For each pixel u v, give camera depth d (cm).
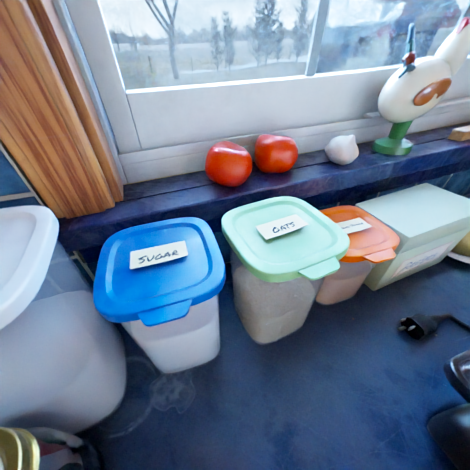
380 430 25.2
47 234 17.6
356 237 30.6
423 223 32.7
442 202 36.6
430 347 31.6
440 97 34.1
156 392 28.4
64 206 26.6
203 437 25.1
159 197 30.9
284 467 23.2
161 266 21.6
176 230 25.9
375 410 26.5
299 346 32.1
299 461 23.5
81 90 22.8
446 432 21.2
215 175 30.7
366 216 33.6
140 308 17.9
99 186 26.8
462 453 20.3
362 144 44.0
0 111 20.1
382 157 38.9
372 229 31.9
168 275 20.9
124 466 23.7
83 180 25.6
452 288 38.8
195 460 23.8
